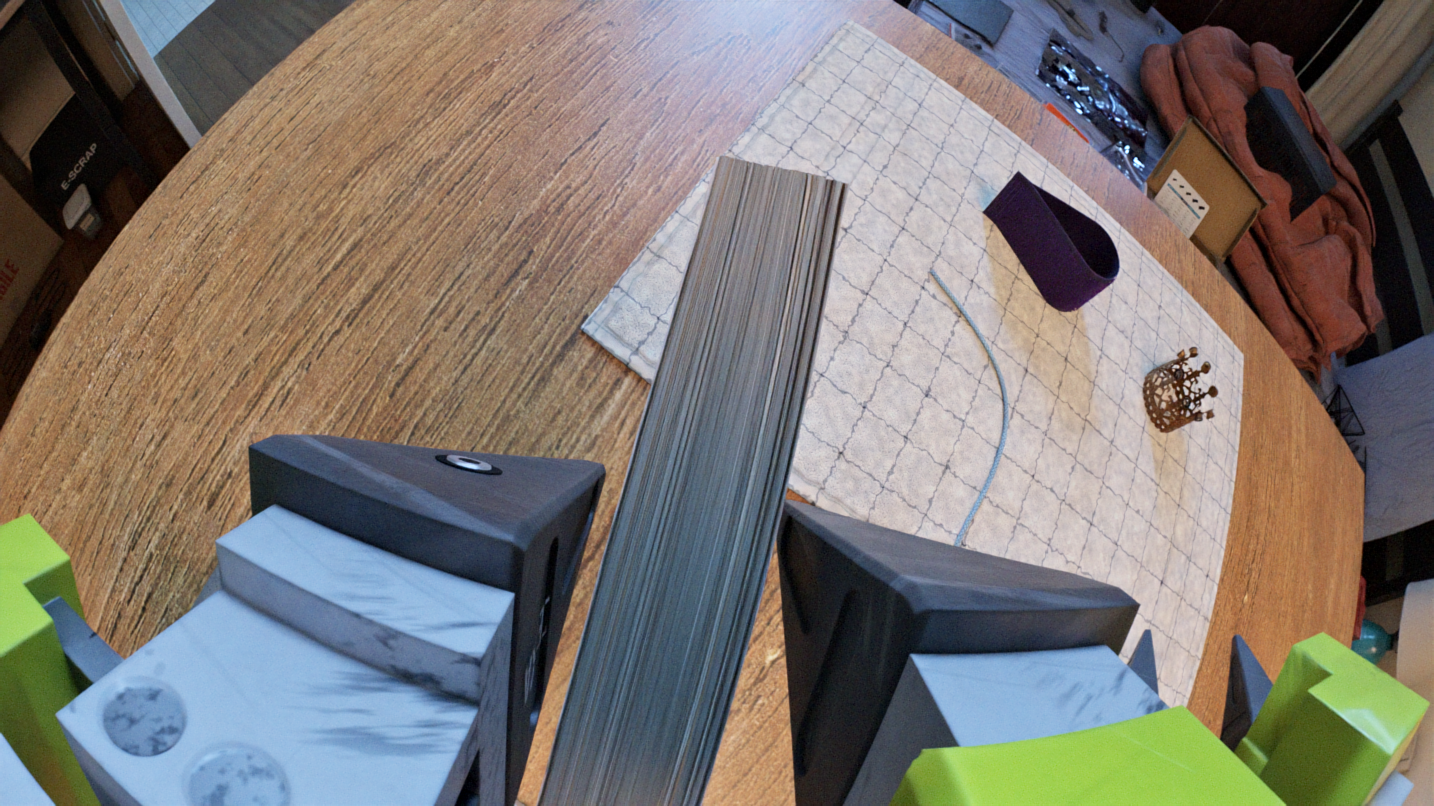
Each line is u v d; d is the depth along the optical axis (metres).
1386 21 0.663
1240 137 0.729
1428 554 0.338
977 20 0.917
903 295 0.350
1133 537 0.301
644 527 0.074
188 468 0.236
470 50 0.388
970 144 0.420
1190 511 0.315
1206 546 0.304
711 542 0.074
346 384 0.277
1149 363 0.363
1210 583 0.292
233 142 0.328
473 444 0.277
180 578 0.210
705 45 0.420
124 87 1.196
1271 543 0.314
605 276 0.327
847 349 0.328
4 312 0.781
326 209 0.318
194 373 0.259
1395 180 0.722
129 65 1.182
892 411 0.316
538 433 0.285
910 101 0.428
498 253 0.323
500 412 0.287
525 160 0.353
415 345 0.293
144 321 0.262
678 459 0.077
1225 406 0.361
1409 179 0.654
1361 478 0.367
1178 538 0.305
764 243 0.088
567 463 0.086
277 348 0.277
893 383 0.324
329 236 0.311
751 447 0.078
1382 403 0.563
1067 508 0.305
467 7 0.408
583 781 0.062
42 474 0.197
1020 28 0.949
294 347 0.279
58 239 0.950
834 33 0.449
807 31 0.447
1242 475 0.338
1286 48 1.176
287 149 0.332
